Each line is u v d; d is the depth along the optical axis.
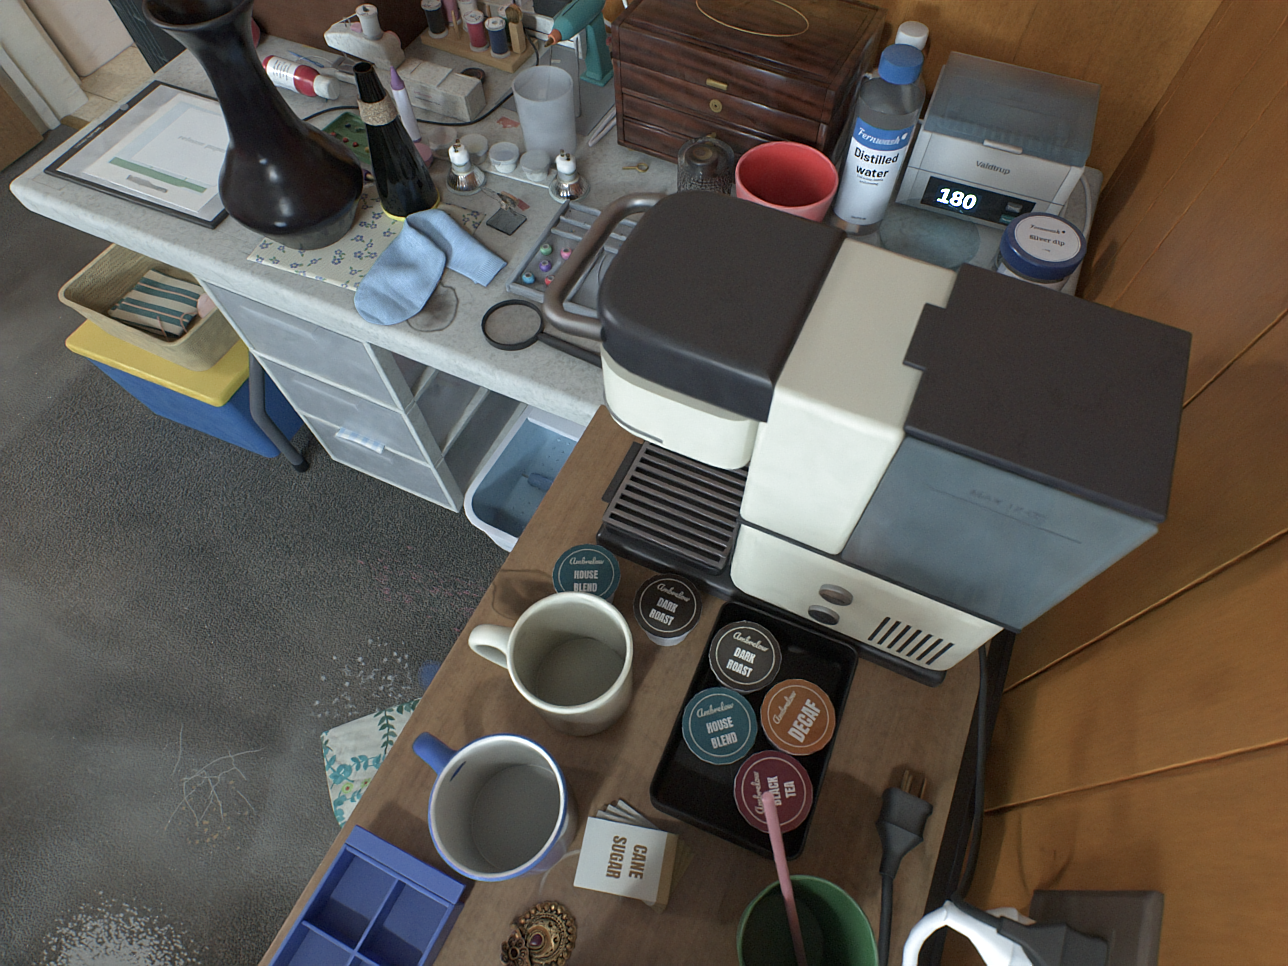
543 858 0.414
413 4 1.017
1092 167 0.953
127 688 1.332
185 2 0.667
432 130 0.951
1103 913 0.336
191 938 1.149
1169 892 0.307
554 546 0.608
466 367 0.779
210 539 1.475
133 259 1.423
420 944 0.470
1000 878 0.465
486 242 0.856
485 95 0.987
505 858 0.490
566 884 0.490
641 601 0.539
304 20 0.997
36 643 1.369
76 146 0.916
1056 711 0.482
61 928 1.153
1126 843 0.350
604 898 0.486
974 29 0.881
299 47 1.032
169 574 1.438
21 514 1.495
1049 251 0.758
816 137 0.800
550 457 1.540
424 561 1.460
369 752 1.283
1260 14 0.632
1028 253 0.756
